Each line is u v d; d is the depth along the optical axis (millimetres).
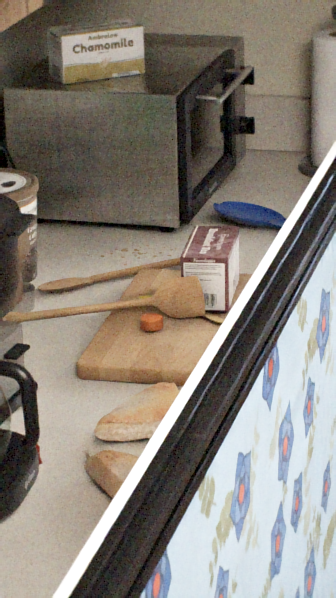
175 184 2754
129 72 2818
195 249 2432
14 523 1938
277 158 3169
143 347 2328
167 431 851
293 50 3153
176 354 2303
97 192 2797
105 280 2614
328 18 3114
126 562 734
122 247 2756
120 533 758
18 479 1950
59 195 2817
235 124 3028
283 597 1182
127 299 2490
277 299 1004
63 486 2016
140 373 2266
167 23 3200
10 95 2778
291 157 3172
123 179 2776
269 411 1090
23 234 2573
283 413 1136
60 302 2547
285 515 1168
